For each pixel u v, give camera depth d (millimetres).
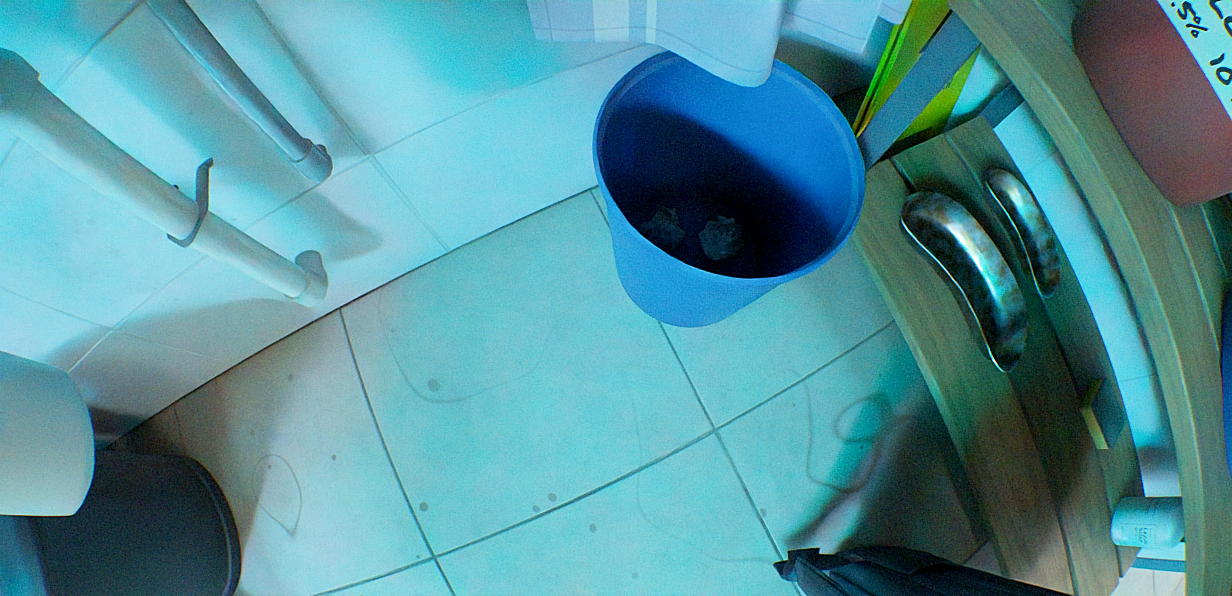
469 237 624
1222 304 177
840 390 599
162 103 200
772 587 522
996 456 452
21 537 116
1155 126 171
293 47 243
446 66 341
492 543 527
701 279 353
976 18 236
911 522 547
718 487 560
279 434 545
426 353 592
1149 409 437
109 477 301
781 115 461
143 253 287
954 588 316
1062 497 433
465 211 560
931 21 440
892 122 378
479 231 623
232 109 249
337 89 299
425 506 535
